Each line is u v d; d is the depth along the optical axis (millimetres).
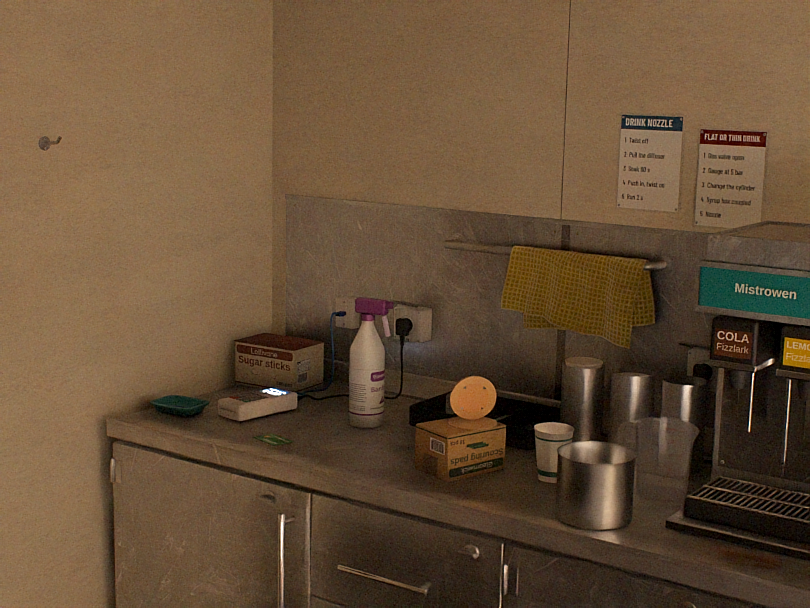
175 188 3214
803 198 2674
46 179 2879
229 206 3385
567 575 2378
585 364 2885
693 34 2763
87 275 3012
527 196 3055
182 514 2961
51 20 2837
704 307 2366
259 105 3434
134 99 3066
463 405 2720
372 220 3331
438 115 3170
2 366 2842
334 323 3453
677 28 2782
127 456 3044
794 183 2681
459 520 2484
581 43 2919
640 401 2744
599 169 2936
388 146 3271
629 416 2750
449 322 3234
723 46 2729
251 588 2863
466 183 3150
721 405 2513
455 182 3168
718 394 2514
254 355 3379
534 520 2399
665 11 2793
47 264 2911
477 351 3197
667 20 2793
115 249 3074
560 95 2968
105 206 3032
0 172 2775
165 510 2993
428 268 3249
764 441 2469
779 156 2691
